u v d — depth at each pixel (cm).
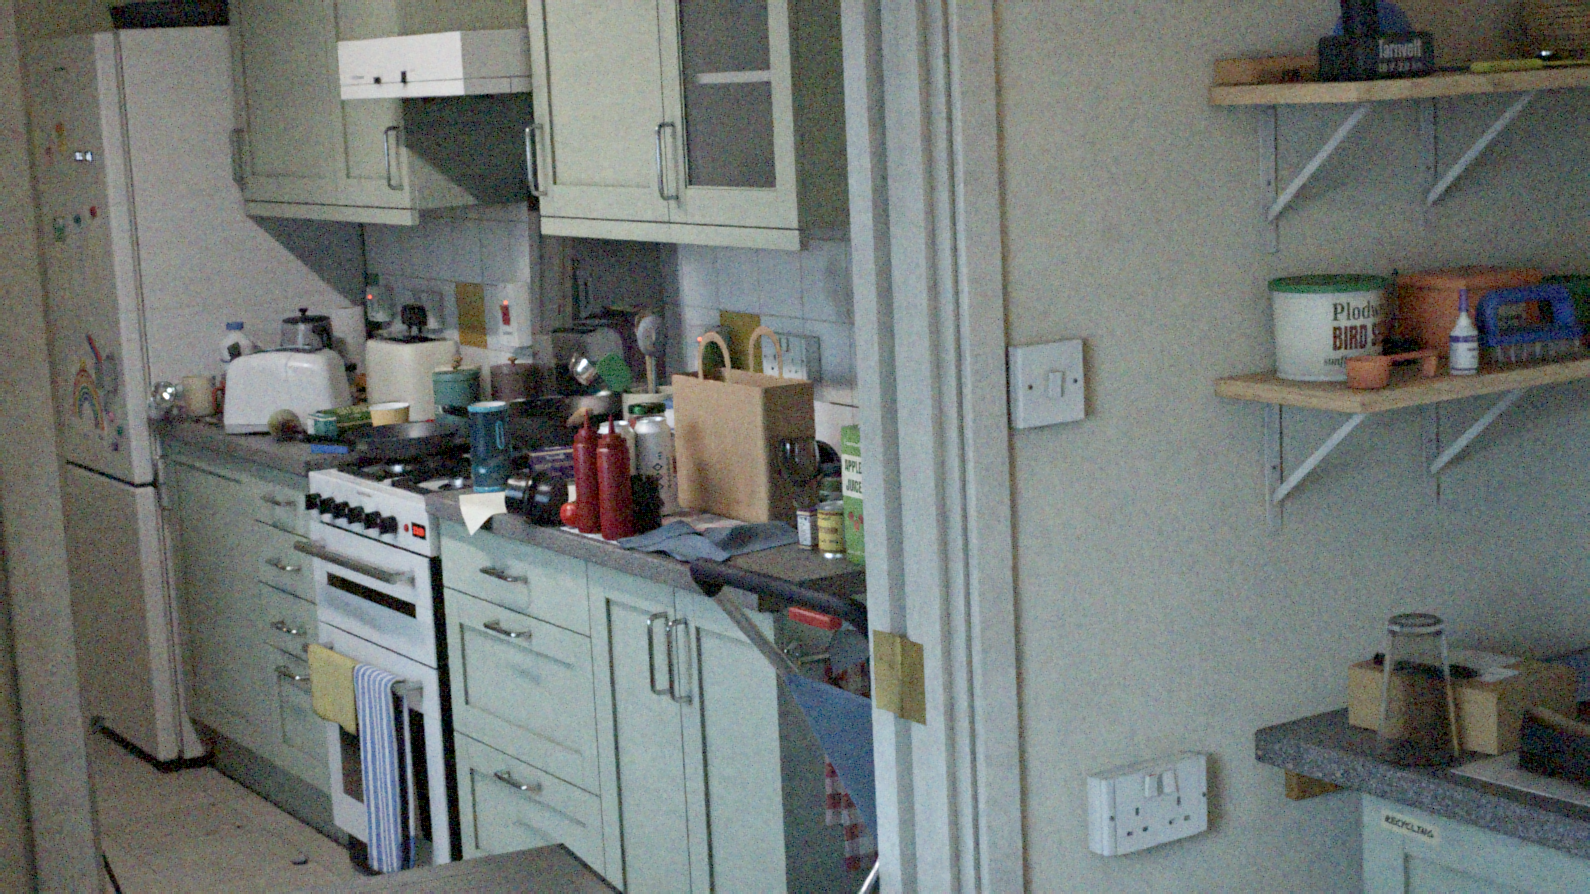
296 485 535.4
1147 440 268.8
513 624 451.5
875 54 261.9
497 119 539.0
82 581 655.7
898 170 257.7
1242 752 281.4
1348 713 286.7
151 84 598.8
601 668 423.9
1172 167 266.7
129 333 602.2
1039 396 257.1
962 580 257.2
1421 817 265.2
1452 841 261.9
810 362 457.4
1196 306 270.6
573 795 439.3
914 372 257.7
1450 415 294.1
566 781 441.9
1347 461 285.7
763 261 471.1
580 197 464.2
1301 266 278.5
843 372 452.6
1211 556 275.7
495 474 469.4
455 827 485.3
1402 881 268.8
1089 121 259.9
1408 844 267.3
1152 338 267.7
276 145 592.9
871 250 264.5
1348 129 262.5
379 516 491.8
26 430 201.5
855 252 266.7
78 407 638.9
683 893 409.0
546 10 468.1
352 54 510.4
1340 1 257.2
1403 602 293.1
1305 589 284.1
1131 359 266.4
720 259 484.3
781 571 383.3
